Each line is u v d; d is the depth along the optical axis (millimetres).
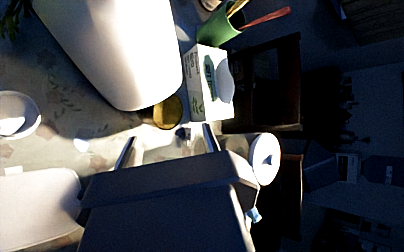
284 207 718
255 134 1906
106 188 88
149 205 79
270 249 2274
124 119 345
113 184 90
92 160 310
